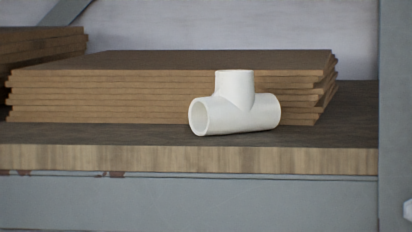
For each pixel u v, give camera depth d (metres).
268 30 1.087
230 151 0.588
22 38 0.885
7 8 1.125
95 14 1.111
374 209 0.580
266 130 0.658
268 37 1.087
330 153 0.580
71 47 1.015
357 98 0.864
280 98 0.686
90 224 0.604
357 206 0.581
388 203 0.575
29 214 0.609
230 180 0.590
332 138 0.618
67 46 1.001
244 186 0.589
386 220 0.576
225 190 0.591
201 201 0.593
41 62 0.934
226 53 0.901
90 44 1.116
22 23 1.124
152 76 0.696
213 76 0.691
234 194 0.590
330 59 0.871
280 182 0.586
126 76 0.699
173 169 0.594
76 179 0.603
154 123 0.700
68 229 0.607
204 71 0.692
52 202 0.606
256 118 0.638
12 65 0.862
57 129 0.672
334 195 0.582
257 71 0.687
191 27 1.098
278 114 0.647
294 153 0.583
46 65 0.754
